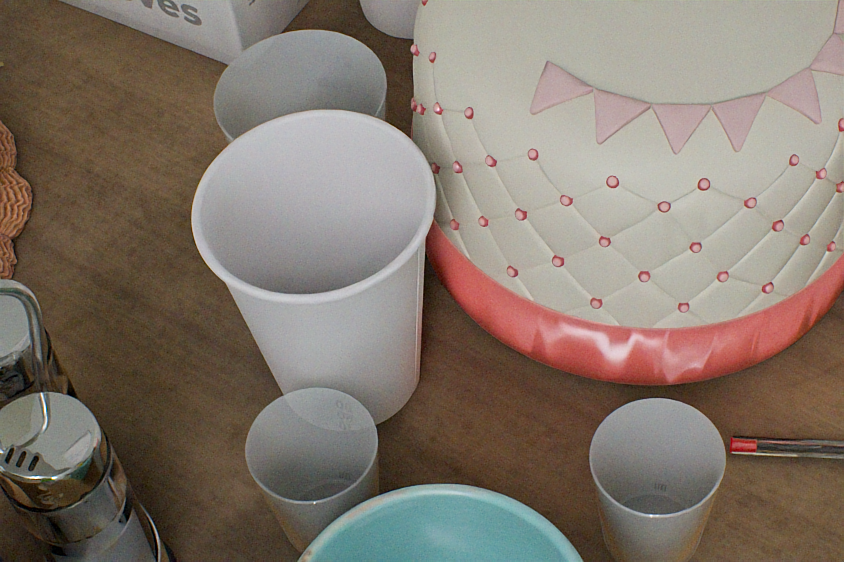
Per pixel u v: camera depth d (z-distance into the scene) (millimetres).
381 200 613
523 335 630
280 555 603
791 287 601
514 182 566
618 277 580
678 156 543
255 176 599
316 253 641
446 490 525
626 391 634
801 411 621
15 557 611
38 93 769
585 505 605
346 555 535
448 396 640
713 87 554
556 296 599
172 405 649
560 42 571
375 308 561
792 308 613
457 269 637
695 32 570
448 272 649
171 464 632
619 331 602
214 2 732
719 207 549
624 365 620
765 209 556
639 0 581
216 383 654
